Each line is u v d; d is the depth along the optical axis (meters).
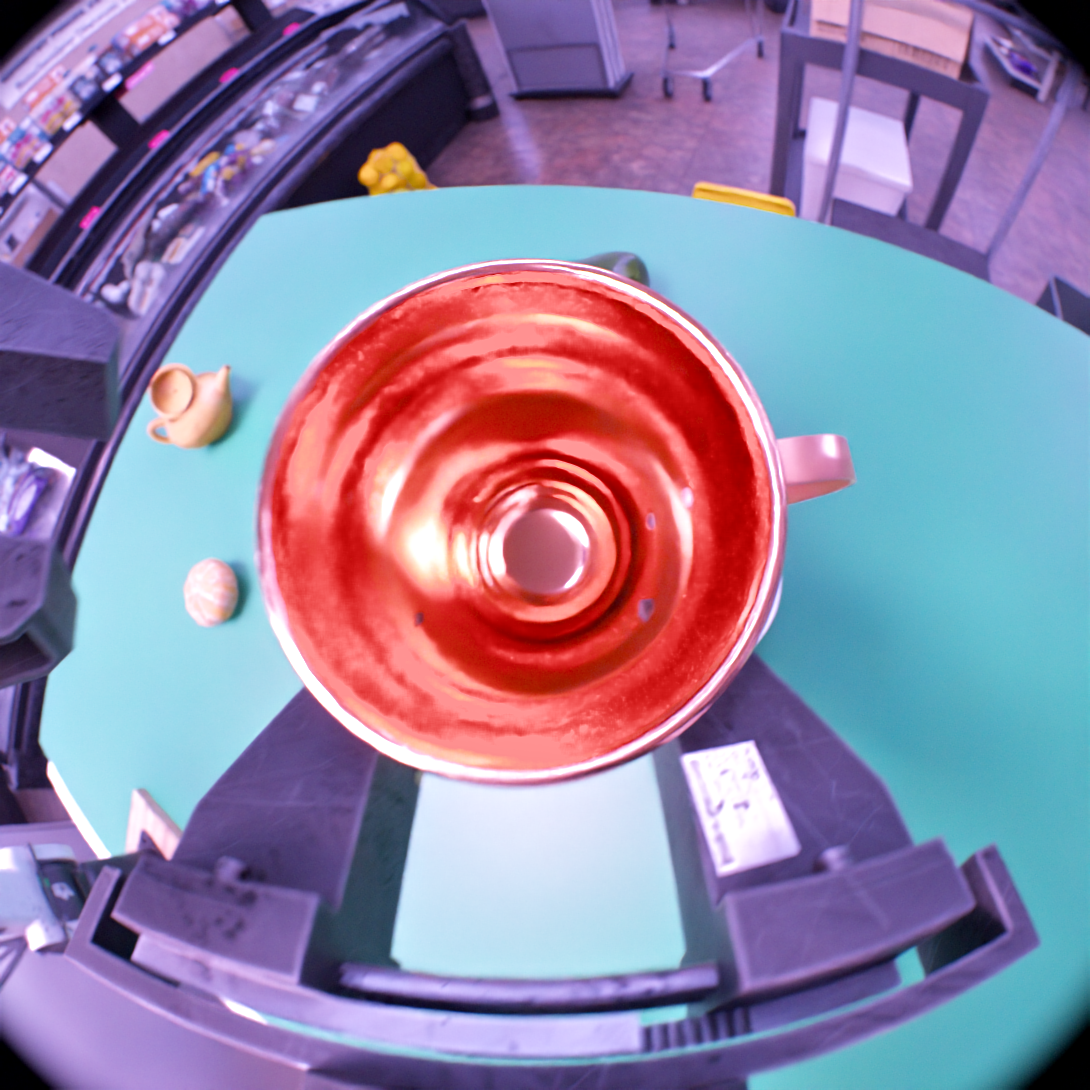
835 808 0.060
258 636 0.384
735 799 0.065
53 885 0.209
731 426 0.080
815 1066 0.184
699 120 1.619
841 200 0.780
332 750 0.079
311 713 0.087
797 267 0.348
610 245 0.399
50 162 2.065
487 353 0.099
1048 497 0.247
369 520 0.106
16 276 0.051
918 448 0.288
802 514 0.301
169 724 0.391
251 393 0.470
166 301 1.147
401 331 0.087
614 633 0.119
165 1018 0.521
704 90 1.576
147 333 1.130
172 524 0.456
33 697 1.001
